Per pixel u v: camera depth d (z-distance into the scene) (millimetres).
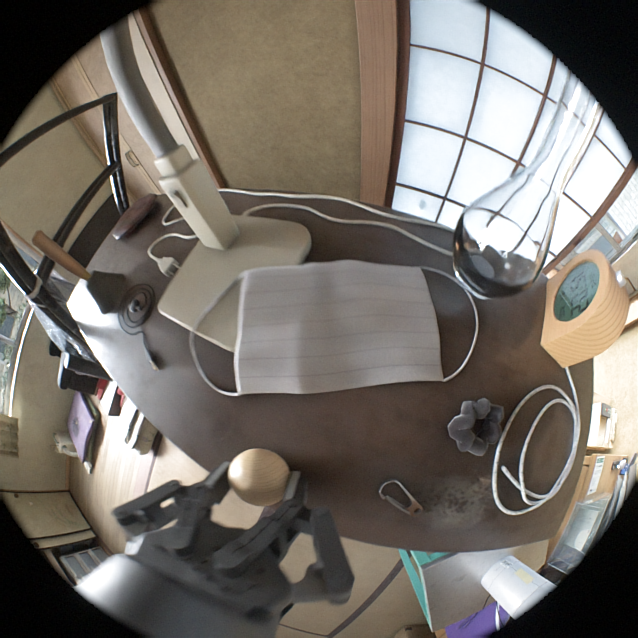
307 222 257
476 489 120
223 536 65
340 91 408
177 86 399
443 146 455
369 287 198
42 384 777
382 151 552
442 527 111
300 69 353
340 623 383
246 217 254
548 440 114
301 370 173
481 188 509
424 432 153
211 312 204
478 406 139
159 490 86
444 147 457
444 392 164
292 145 677
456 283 201
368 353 181
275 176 866
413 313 193
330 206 265
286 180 872
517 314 177
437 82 264
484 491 116
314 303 193
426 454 145
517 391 147
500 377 157
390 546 112
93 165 783
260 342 183
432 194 639
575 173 191
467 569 135
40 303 174
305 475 152
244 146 728
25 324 611
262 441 168
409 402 166
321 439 164
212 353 205
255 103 508
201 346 210
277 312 190
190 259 239
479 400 144
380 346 181
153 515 68
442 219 730
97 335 244
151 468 970
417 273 206
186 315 207
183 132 632
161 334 223
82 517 633
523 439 126
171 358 209
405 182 663
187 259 241
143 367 209
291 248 221
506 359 162
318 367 179
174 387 195
